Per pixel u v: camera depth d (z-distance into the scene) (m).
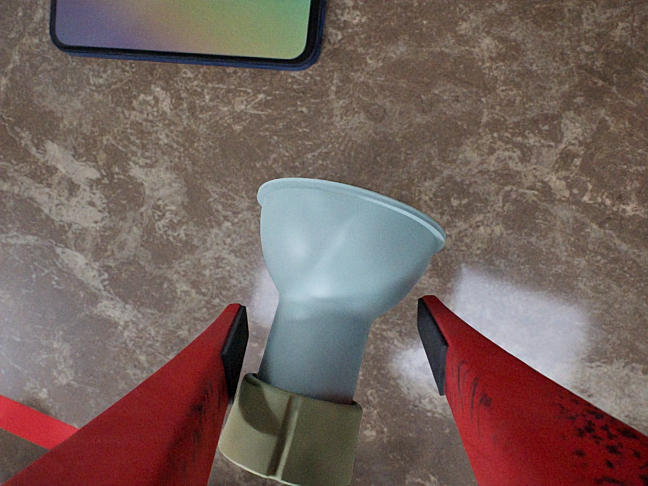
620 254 0.222
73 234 0.273
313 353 0.099
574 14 0.220
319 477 0.092
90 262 0.272
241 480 0.263
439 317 0.106
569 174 0.224
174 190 0.260
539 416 0.071
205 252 0.259
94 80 0.265
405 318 0.241
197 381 0.085
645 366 0.222
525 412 0.072
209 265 0.259
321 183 0.095
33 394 0.284
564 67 0.222
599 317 0.225
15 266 0.281
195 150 0.257
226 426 0.102
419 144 0.235
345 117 0.241
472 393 0.080
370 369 0.246
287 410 0.093
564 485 0.058
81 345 0.276
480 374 0.083
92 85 0.265
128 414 0.076
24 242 0.279
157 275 0.265
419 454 0.244
